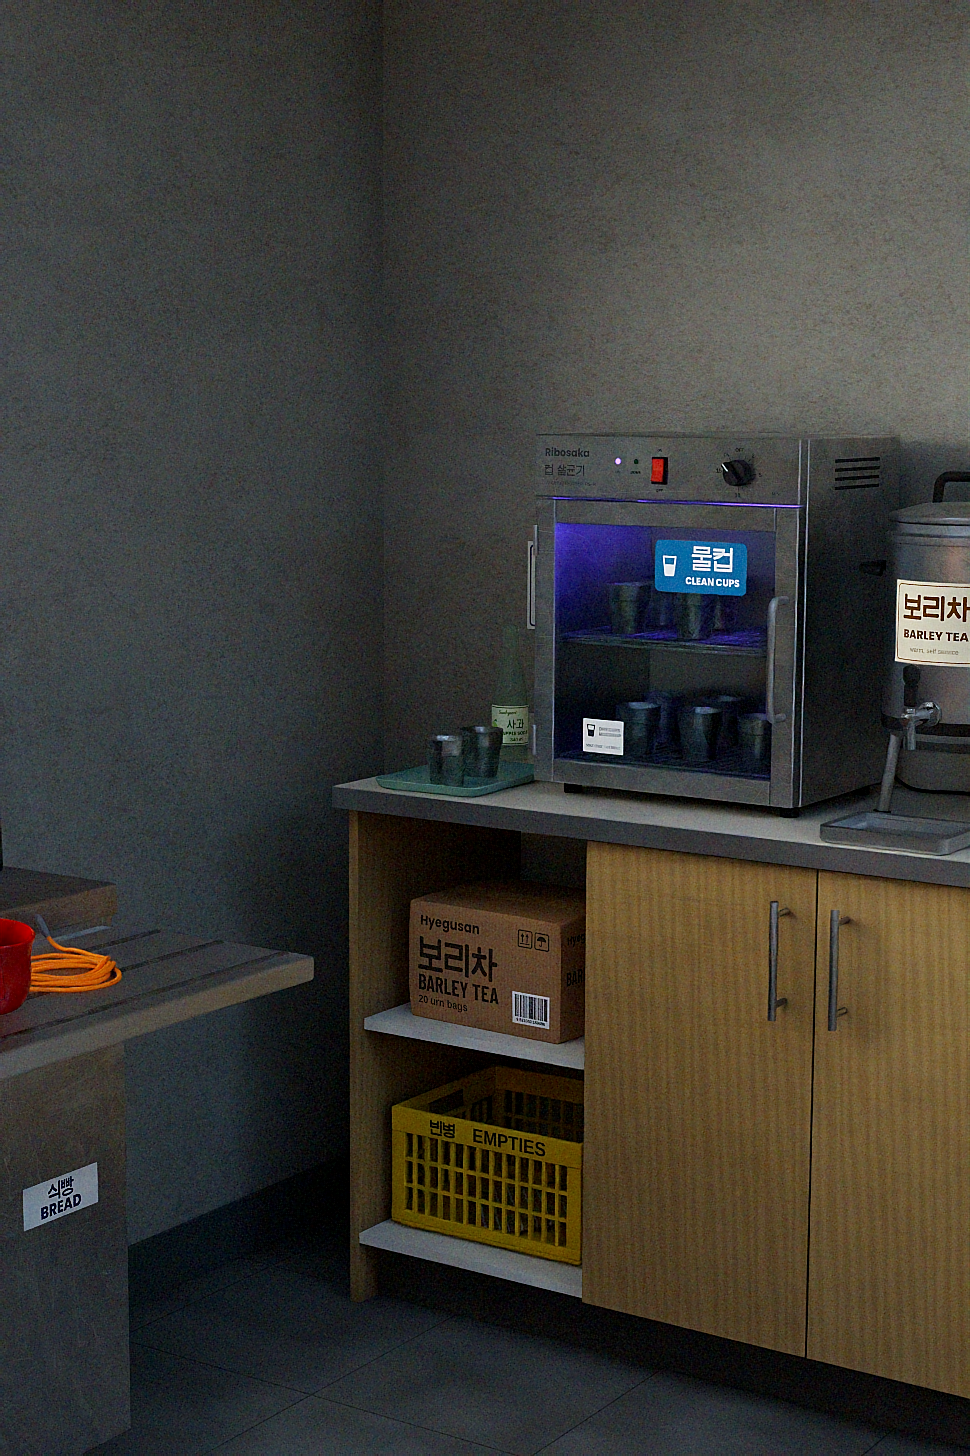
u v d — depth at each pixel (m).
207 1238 4.268
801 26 3.960
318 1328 4.027
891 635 3.628
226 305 4.115
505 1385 3.802
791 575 3.604
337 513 4.421
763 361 4.069
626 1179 3.779
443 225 4.391
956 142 3.837
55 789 3.867
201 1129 4.244
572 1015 3.938
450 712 4.509
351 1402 3.735
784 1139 3.614
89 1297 3.212
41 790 3.840
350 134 4.359
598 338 4.240
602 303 4.227
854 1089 3.540
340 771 4.494
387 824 4.088
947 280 3.872
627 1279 3.800
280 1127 4.433
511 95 4.280
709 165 4.082
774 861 3.545
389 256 4.465
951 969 3.432
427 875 4.200
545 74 4.237
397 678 4.567
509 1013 3.967
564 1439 3.609
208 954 3.035
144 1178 4.128
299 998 4.448
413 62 4.386
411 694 4.553
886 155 3.905
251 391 4.189
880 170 3.913
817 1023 3.561
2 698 3.752
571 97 4.213
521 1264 3.977
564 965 3.907
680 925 3.671
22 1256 3.099
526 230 4.295
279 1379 3.820
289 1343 3.963
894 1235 3.531
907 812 3.766
